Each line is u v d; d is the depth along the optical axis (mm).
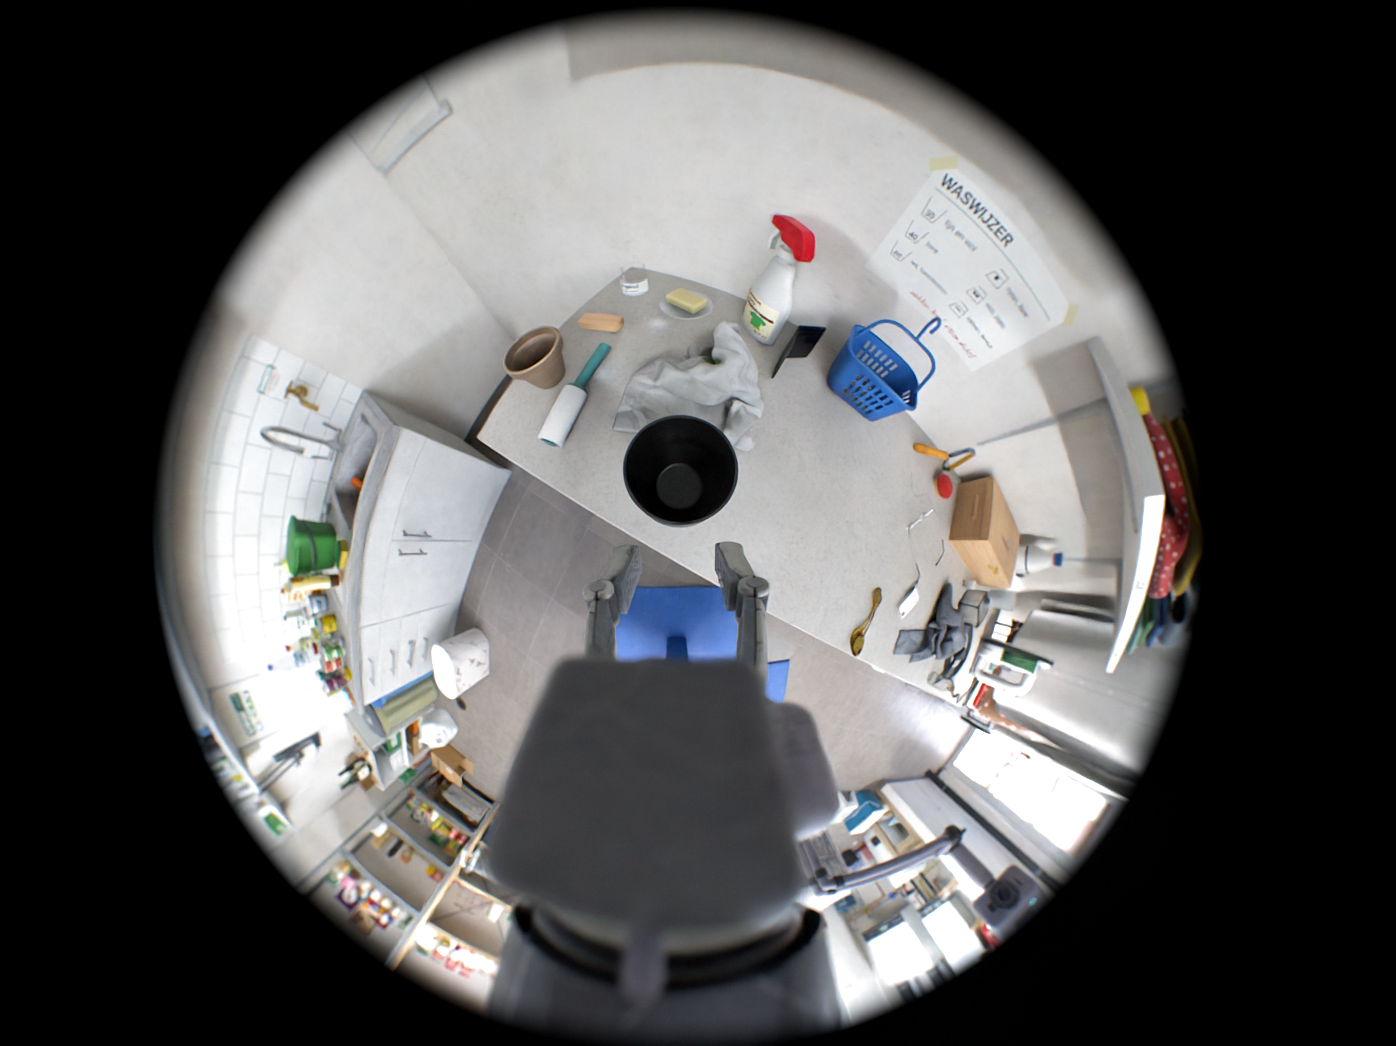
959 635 332
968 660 399
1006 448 223
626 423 396
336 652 311
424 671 902
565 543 1295
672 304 405
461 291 548
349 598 370
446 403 936
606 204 223
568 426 371
